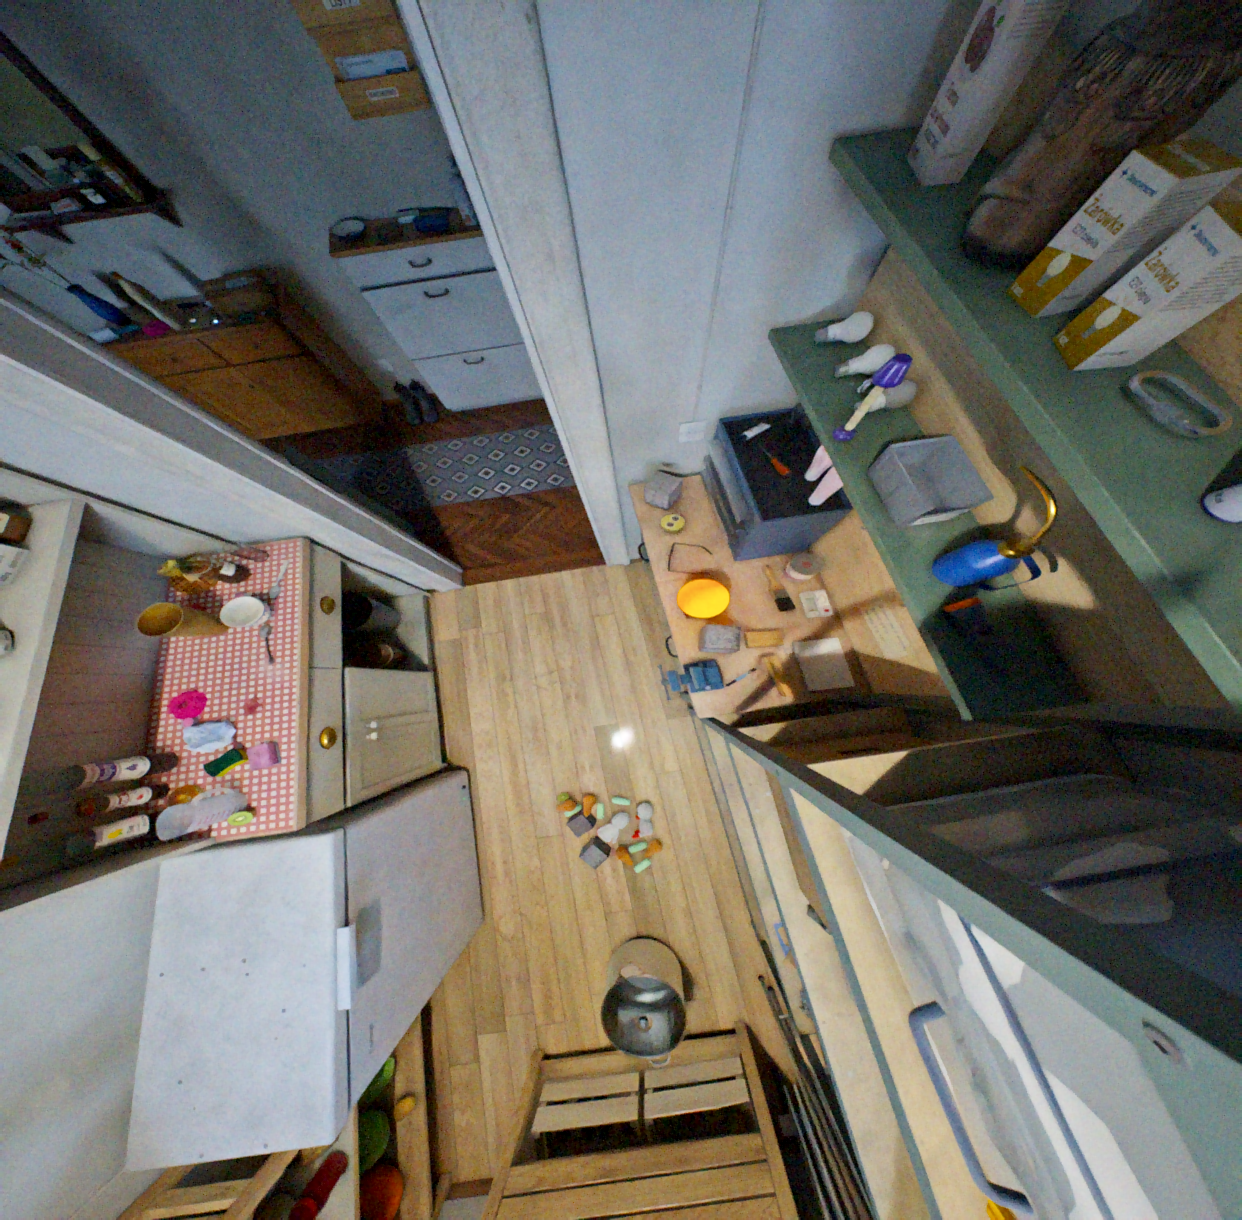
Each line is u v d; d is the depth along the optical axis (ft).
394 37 4.004
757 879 4.073
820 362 2.452
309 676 4.033
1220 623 0.961
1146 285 1.028
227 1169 3.588
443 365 7.180
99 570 3.750
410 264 5.467
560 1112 4.378
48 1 3.562
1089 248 1.118
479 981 5.295
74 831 3.171
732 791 4.344
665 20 1.348
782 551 3.828
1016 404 1.248
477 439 8.175
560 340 2.461
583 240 1.968
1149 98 0.948
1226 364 1.157
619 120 1.570
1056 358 1.240
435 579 6.487
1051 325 1.284
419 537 7.528
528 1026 5.118
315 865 3.369
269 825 3.459
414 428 8.382
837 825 1.712
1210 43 0.894
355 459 8.178
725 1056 4.746
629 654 6.598
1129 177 1.005
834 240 2.142
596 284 2.191
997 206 1.240
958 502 2.007
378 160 4.875
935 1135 1.395
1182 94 0.935
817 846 1.691
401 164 4.940
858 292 2.473
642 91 1.502
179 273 5.729
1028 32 1.174
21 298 2.195
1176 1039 0.446
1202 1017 0.444
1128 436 1.138
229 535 4.255
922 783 1.746
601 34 1.358
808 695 3.505
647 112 1.560
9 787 2.463
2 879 2.786
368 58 4.093
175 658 4.005
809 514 2.989
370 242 5.259
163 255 5.496
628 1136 4.557
